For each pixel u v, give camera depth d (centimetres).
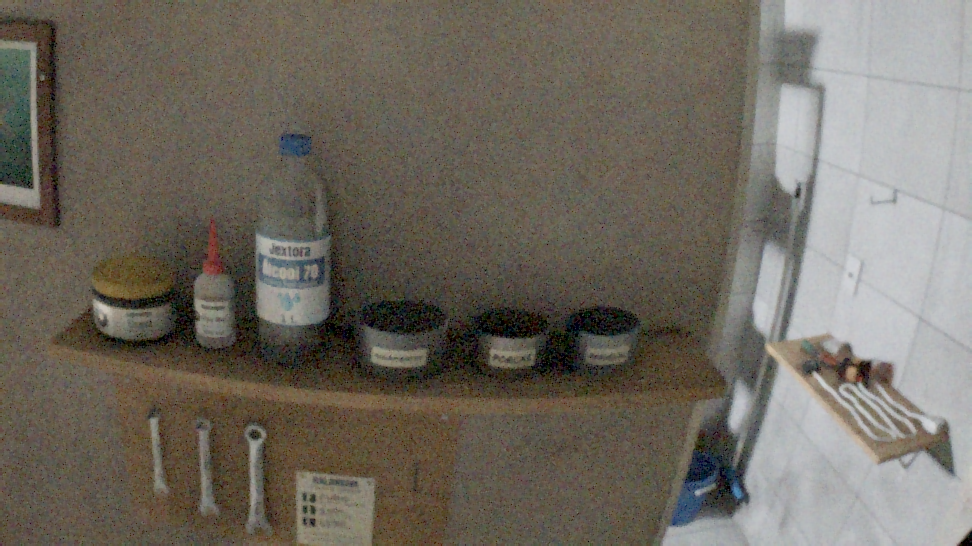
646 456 75.9
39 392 84.3
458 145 78.7
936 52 134.8
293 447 79.3
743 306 228.7
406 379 66.8
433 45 79.1
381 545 78.1
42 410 84.3
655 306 76.2
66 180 83.4
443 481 77.4
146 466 81.4
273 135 80.8
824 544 128.7
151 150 82.3
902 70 150.7
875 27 166.2
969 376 96.8
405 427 77.9
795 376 148.1
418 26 79.2
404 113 79.3
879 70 162.8
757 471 187.3
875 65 165.2
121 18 82.7
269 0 80.9
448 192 78.8
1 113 83.6
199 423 79.9
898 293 136.4
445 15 78.9
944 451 95.5
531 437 77.5
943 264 119.4
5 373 84.8
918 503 96.4
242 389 64.8
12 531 85.5
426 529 77.5
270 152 80.8
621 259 76.7
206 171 81.6
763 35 229.2
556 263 77.5
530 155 77.9
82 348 67.4
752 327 223.6
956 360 103.7
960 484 84.3
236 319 80.4
